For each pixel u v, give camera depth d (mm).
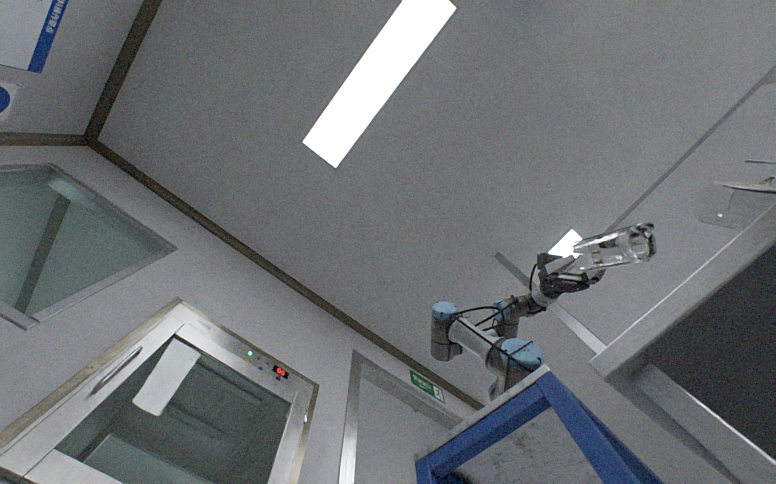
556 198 1945
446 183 1919
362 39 1657
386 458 2743
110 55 1593
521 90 1737
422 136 1827
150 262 1425
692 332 382
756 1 1569
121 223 1556
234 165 1885
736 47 1645
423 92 1746
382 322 2254
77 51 1426
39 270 2129
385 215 1988
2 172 1251
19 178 1339
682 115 1770
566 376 2426
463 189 1930
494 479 535
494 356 665
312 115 1790
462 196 1945
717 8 1584
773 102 1072
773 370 404
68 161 1579
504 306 845
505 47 1665
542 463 521
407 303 2200
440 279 2137
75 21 1330
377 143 1842
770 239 345
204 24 1630
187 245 1718
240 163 1881
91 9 1356
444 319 809
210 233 1966
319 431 1323
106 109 1769
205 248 1809
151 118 1792
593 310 1192
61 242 2058
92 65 1541
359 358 1969
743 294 364
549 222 1998
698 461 2788
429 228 2016
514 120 1792
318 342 1830
